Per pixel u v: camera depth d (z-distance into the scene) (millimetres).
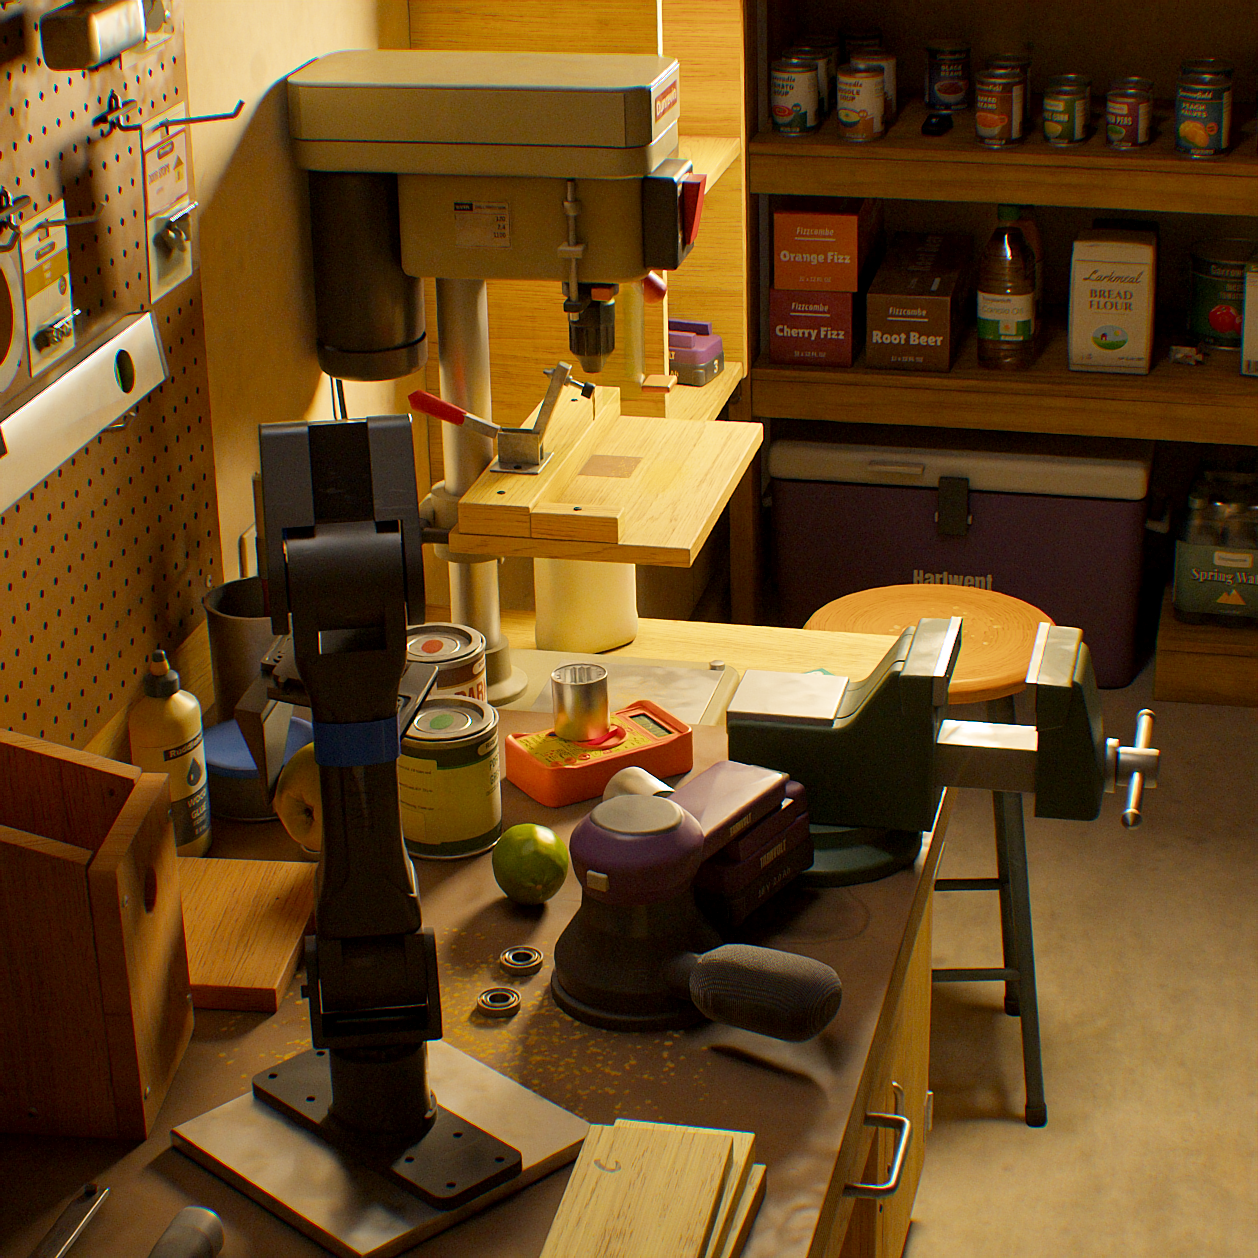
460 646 2286
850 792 2097
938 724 2094
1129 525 4483
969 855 4084
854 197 4522
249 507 2558
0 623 1987
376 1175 1730
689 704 2750
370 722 1647
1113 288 4391
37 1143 1790
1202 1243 3166
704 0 3277
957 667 3218
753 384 4524
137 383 2130
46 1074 1781
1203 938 3832
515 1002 1937
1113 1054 3560
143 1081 1783
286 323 2620
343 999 1729
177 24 2223
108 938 1737
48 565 2062
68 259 2056
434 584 3153
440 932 2045
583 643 2948
